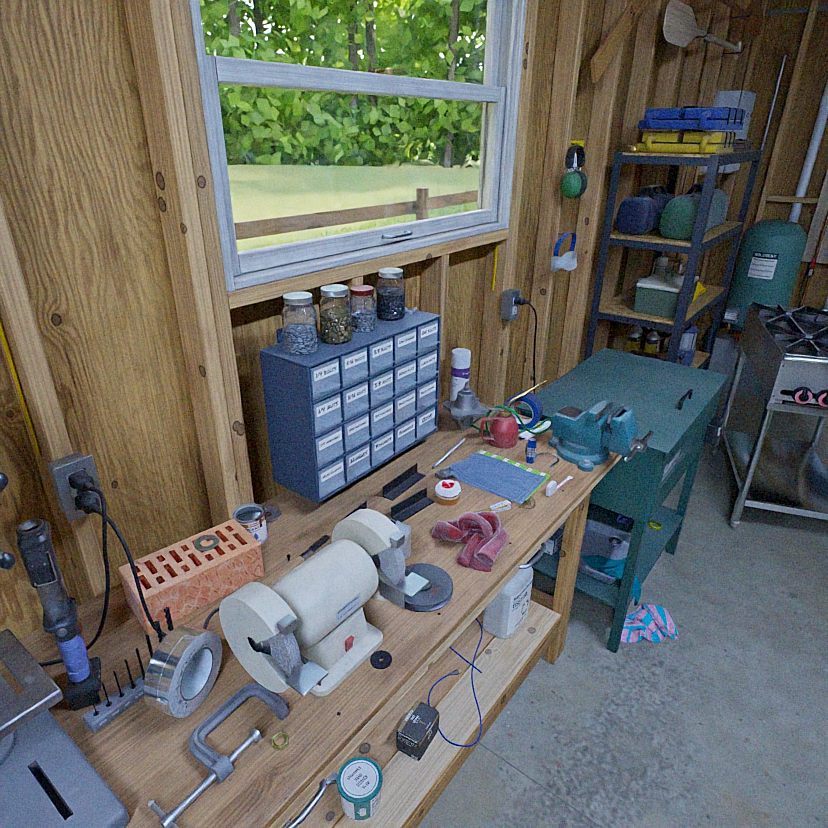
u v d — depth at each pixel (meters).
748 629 2.288
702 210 2.510
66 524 1.147
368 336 1.452
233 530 1.263
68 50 0.984
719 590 2.482
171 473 1.379
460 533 1.324
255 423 1.541
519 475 1.621
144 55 1.039
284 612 0.889
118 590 1.221
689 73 3.300
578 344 2.979
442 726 1.640
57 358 1.107
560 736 1.880
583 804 1.691
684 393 2.160
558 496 1.544
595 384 2.232
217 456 1.376
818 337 2.670
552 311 2.831
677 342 2.760
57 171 1.021
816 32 3.804
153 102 1.069
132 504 1.320
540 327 2.619
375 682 1.021
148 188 1.152
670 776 1.765
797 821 1.652
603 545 2.404
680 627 2.296
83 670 0.959
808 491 2.861
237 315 1.401
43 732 0.897
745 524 2.900
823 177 4.032
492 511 1.462
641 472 1.849
